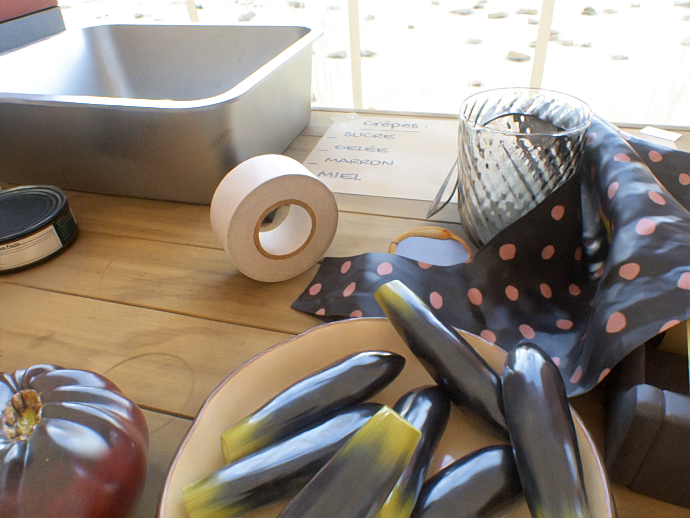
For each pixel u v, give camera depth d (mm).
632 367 245
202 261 390
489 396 227
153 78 651
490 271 318
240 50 599
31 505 178
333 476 168
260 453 215
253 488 202
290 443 219
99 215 455
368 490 166
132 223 440
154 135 413
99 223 444
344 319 303
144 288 367
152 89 660
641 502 226
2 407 207
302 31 565
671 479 215
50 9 606
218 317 338
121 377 301
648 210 261
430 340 243
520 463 197
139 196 470
